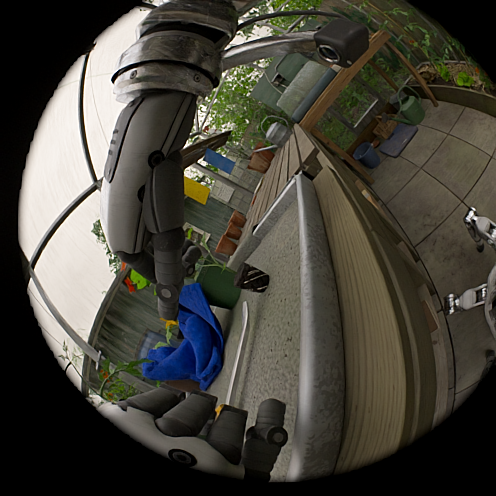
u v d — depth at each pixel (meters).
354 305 0.082
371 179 1.147
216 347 0.201
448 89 0.324
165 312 0.064
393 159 1.013
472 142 0.309
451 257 0.406
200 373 0.151
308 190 0.192
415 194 0.736
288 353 0.094
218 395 0.129
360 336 0.065
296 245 0.175
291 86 1.119
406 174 0.847
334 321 0.077
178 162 0.061
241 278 0.171
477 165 0.299
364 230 0.107
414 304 0.075
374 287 0.076
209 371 0.156
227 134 1.391
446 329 0.272
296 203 0.240
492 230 0.145
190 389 0.176
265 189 0.738
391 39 0.549
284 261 0.182
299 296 0.124
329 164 0.261
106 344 0.738
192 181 0.618
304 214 0.145
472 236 0.262
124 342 0.980
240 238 0.709
